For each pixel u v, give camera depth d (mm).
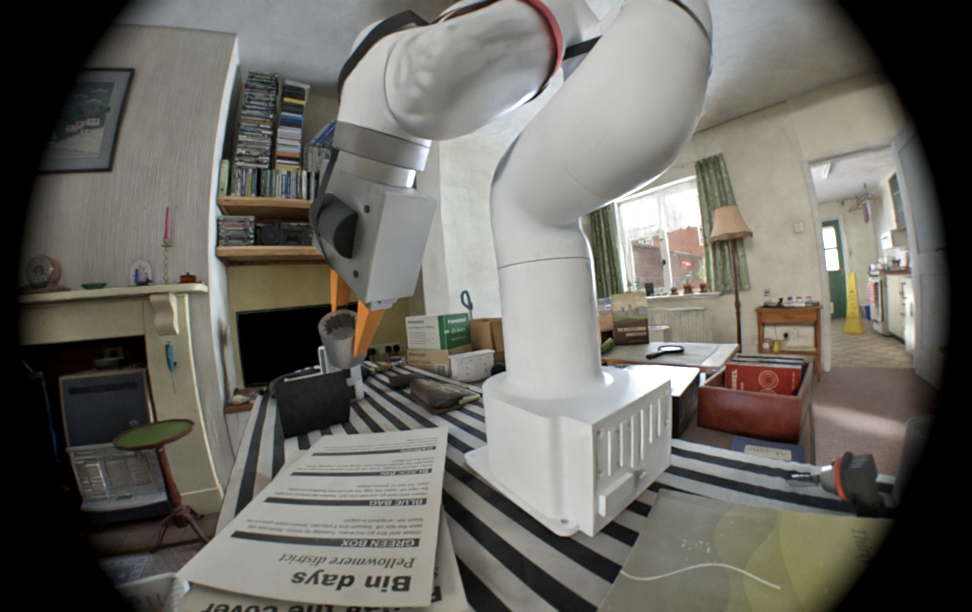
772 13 1098
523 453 179
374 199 190
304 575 112
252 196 1387
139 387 900
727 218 2180
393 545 140
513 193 203
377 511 170
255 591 96
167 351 976
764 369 339
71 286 748
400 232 208
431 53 137
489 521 172
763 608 59
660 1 126
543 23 165
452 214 2543
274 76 1428
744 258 2367
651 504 164
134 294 866
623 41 116
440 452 252
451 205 2541
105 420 778
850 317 2861
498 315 2791
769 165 2167
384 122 179
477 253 2684
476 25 140
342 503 177
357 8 1228
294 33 1284
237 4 977
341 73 177
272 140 1521
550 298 198
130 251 924
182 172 1060
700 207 2689
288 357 1424
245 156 1364
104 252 847
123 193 891
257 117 1390
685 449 220
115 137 830
